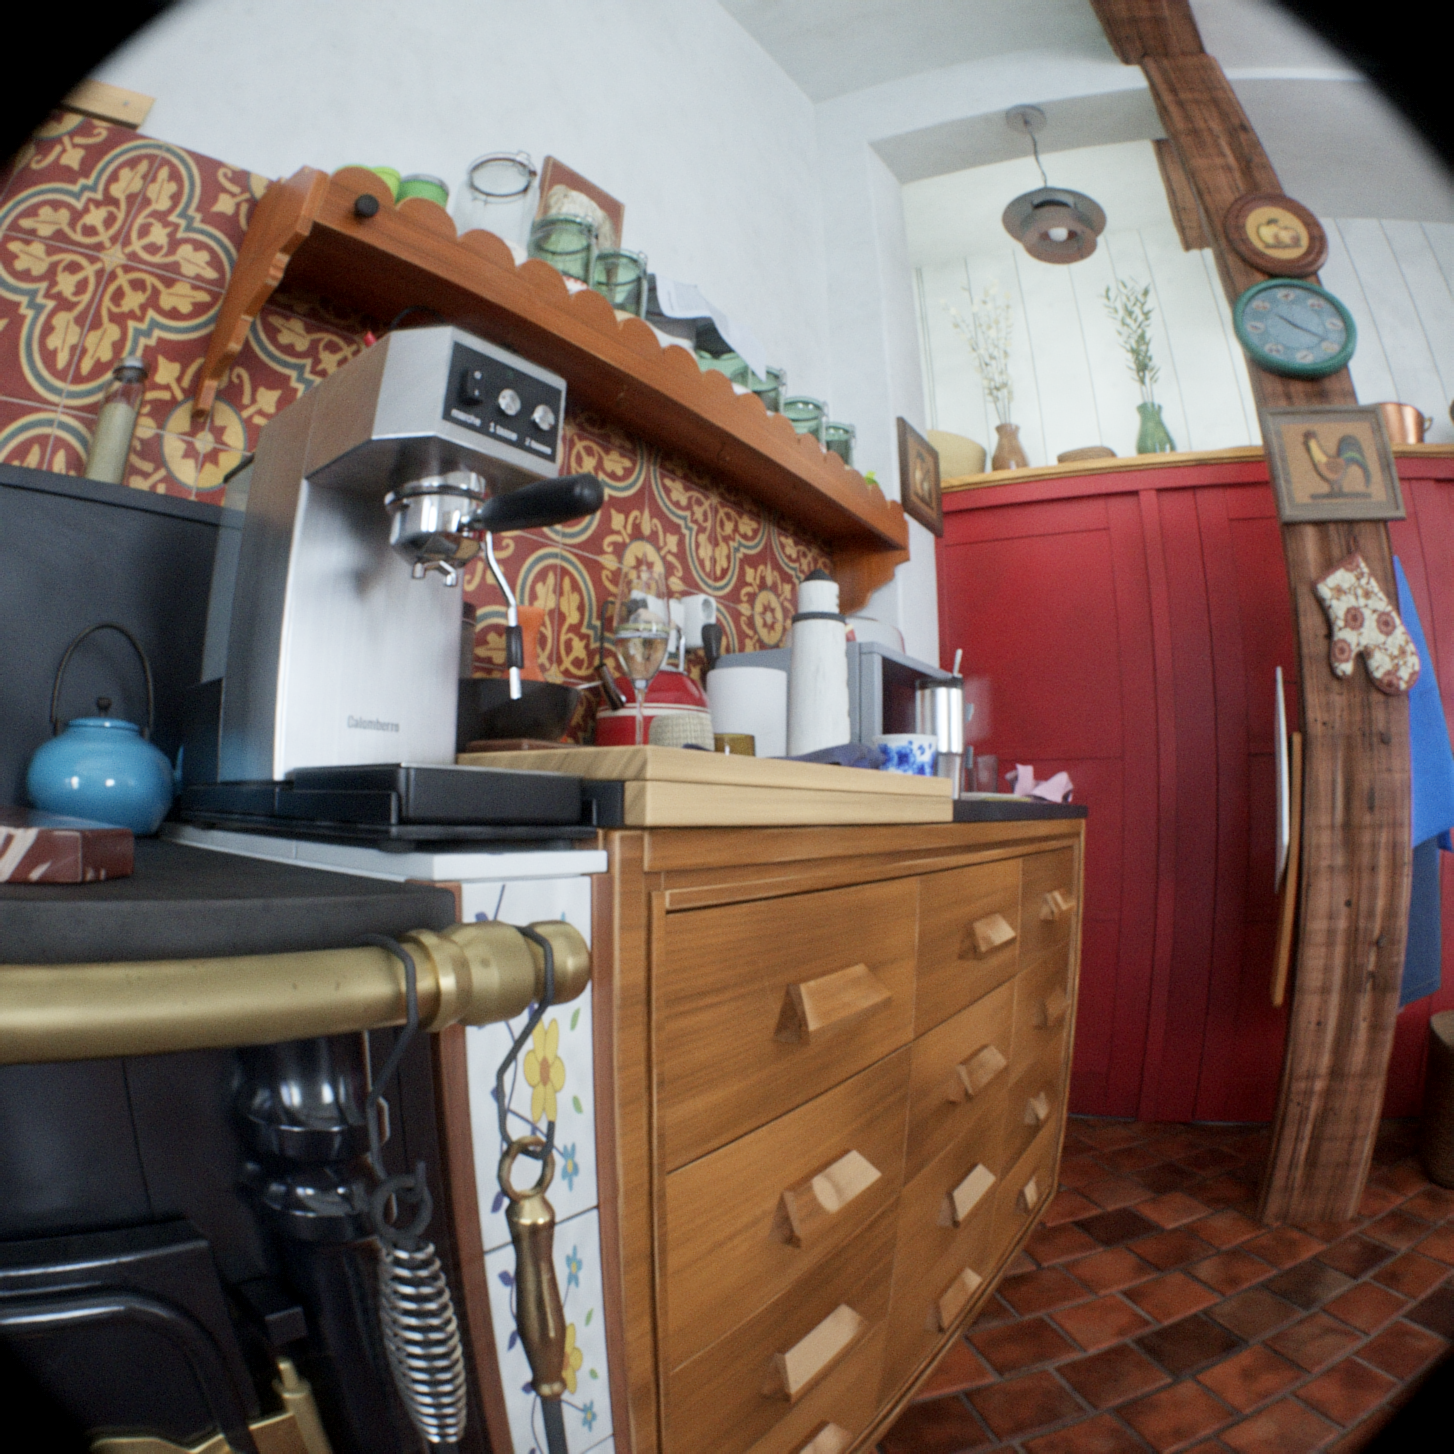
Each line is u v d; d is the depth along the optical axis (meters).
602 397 1.267
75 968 0.170
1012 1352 1.090
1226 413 2.361
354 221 0.715
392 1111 0.331
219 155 0.717
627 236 1.413
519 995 0.291
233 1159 0.263
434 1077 0.394
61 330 0.592
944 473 2.578
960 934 1.070
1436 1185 1.204
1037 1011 1.434
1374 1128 1.239
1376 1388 0.659
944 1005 1.023
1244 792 2.028
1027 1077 1.410
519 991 0.290
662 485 1.484
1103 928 2.247
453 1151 0.389
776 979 0.691
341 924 0.297
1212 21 1.347
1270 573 1.997
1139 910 2.186
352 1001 0.238
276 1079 0.261
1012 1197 1.388
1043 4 1.520
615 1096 0.509
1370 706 1.330
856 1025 0.814
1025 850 1.319
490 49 1.073
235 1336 0.224
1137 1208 1.564
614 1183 0.488
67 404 0.620
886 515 1.814
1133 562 2.237
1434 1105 1.308
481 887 0.421
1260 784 2.005
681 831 0.572
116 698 0.623
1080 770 2.317
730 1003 0.635
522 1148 0.305
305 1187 0.260
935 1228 1.036
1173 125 1.505
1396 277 1.891
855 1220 0.821
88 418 0.647
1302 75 1.374
